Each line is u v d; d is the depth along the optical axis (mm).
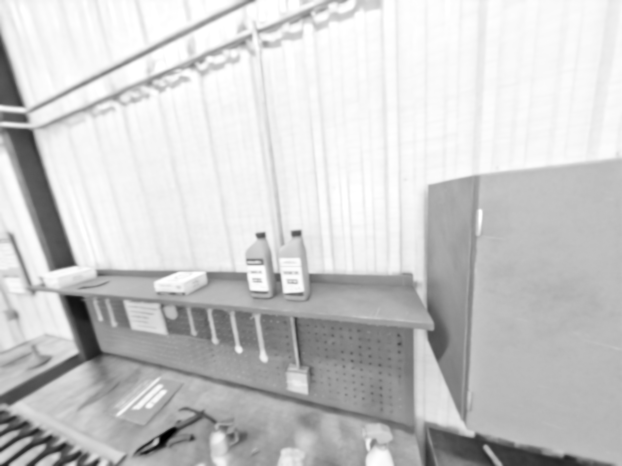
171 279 826
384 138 647
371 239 725
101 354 1425
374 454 616
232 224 912
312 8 606
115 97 948
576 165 301
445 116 588
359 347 837
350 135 682
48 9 984
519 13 503
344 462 705
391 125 621
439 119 597
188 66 818
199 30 772
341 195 727
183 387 1081
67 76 1048
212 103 819
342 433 793
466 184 383
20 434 849
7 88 1136
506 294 363
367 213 710
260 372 979
